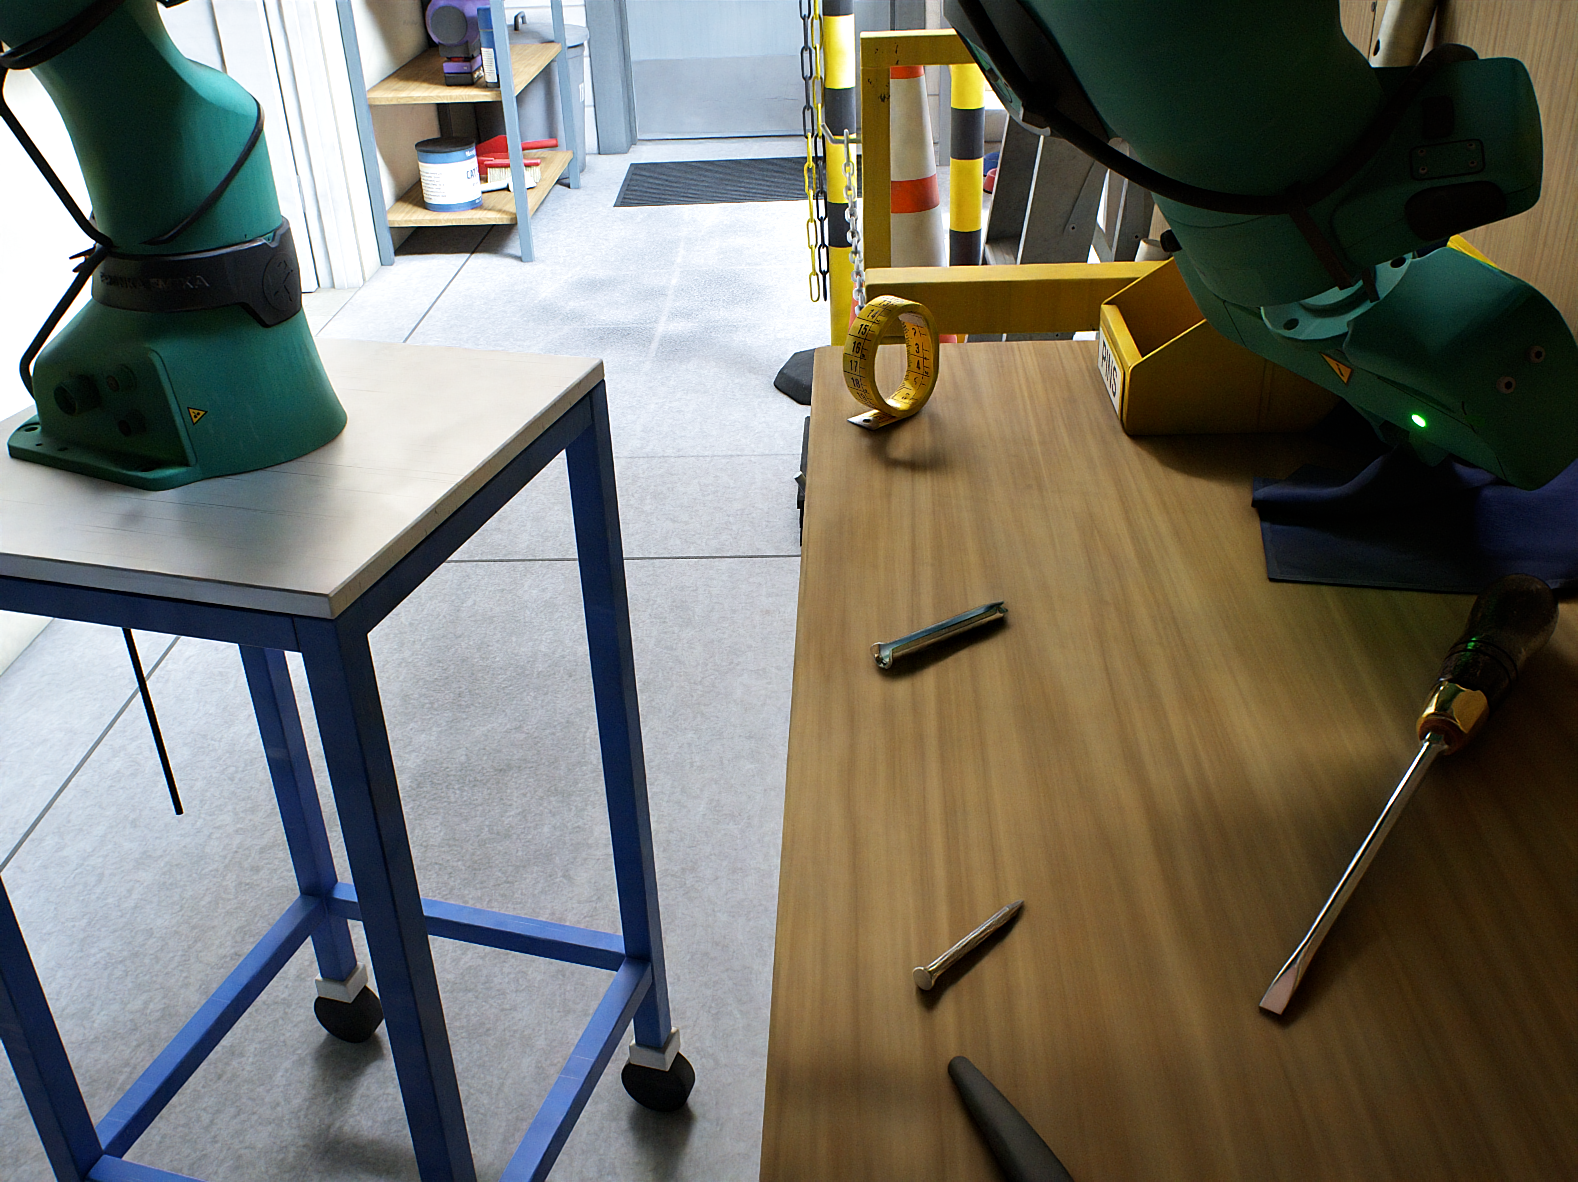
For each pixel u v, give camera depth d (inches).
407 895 36.99
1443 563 25.76
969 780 20.95
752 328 139.14
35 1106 45.84
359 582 33.37
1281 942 17.89
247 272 36.76
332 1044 62.56
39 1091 45.36
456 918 57.12
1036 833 19.87
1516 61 21.60
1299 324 24.18
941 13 181.72
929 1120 15.77
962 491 29.12
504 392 42.43
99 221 36.33
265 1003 64.81
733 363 131.27
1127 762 21.17
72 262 98.42
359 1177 56.56
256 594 32.92
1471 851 19.21
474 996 64.68
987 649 23.97
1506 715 21.81
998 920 18.22
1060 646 23.97
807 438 107.02
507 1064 61.21
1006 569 26.28
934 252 95.47
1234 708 22.25
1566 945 17.66
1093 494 28.77
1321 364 25.53
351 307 149.35
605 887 70.63
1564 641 23.51
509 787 77.87
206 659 90.45
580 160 193.63
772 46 202.15
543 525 104.66
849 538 27.56
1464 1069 16.09
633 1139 57.62
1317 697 22.41
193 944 68.28
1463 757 20.97
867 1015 17.12
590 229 171.05
